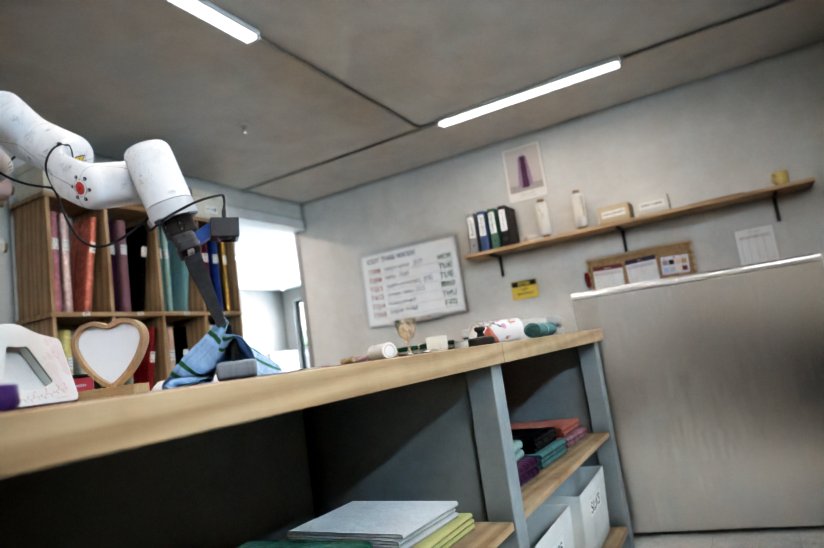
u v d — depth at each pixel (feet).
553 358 8.333
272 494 5.001
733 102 12.838
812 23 11.263
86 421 1.730
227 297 13.760
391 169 16.279
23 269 10.473
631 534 7.786
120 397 1.839
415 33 9.590
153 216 3.172
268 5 8.315
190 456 4.368
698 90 13.178
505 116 13.663
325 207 17.879
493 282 15.229
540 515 6.356
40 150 3.451
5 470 1.524
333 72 10.468
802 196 12.156
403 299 16.406
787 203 12.274
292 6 8.417
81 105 10.337
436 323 15.936
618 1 9.519
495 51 10.561
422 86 11.520
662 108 13.514
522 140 15.051
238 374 2.980
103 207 3.213
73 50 8.703
